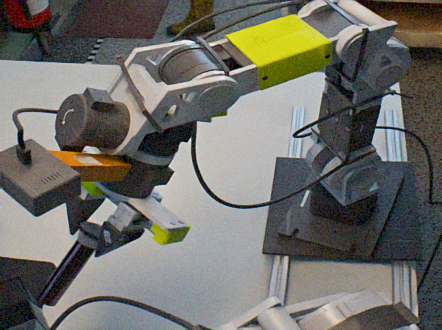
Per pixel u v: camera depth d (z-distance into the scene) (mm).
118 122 535
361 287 734
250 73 553
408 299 690
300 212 824
